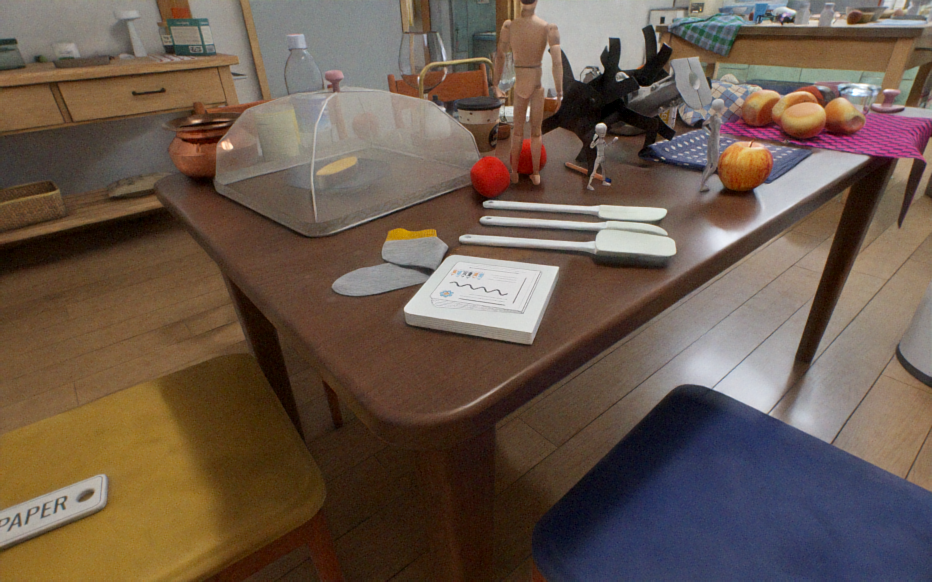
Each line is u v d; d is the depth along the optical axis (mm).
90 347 1763
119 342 1784
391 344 444
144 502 630
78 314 1962
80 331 1855
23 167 2476
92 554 573
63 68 2048
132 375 1618
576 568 548
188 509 621
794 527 571
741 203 713
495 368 410
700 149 944
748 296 1914
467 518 520
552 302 497
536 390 419
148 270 2280
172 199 812
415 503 1167
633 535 571
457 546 532
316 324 476
